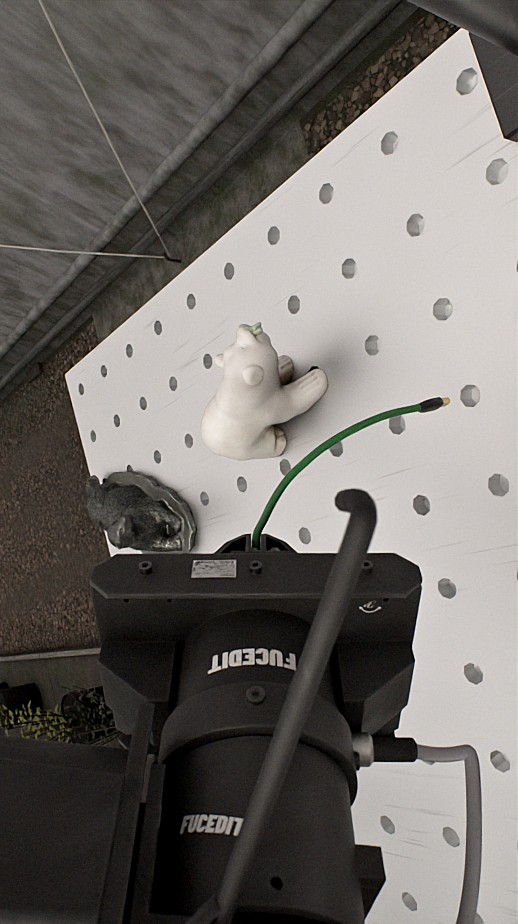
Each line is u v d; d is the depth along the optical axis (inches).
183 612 9.51
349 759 8.13
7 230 72.97
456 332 14.89
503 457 14.47
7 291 83.14
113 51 52.47
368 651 9.63
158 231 69.18
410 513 16.47
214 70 53.01
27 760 7.13
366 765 8.96
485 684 15.56
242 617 9.33
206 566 9.26
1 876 5.86
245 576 9.10
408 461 16.31
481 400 14.67
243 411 17.30
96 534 94.20
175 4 48.61
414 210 15.25
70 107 57.64
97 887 5.89
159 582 9.03
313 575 9.11
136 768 7.17
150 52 52.19
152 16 49.60
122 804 6.74
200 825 7.05
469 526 15.31
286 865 6.60
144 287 76.99
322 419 18.20
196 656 9.18
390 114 15.37
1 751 7.21
